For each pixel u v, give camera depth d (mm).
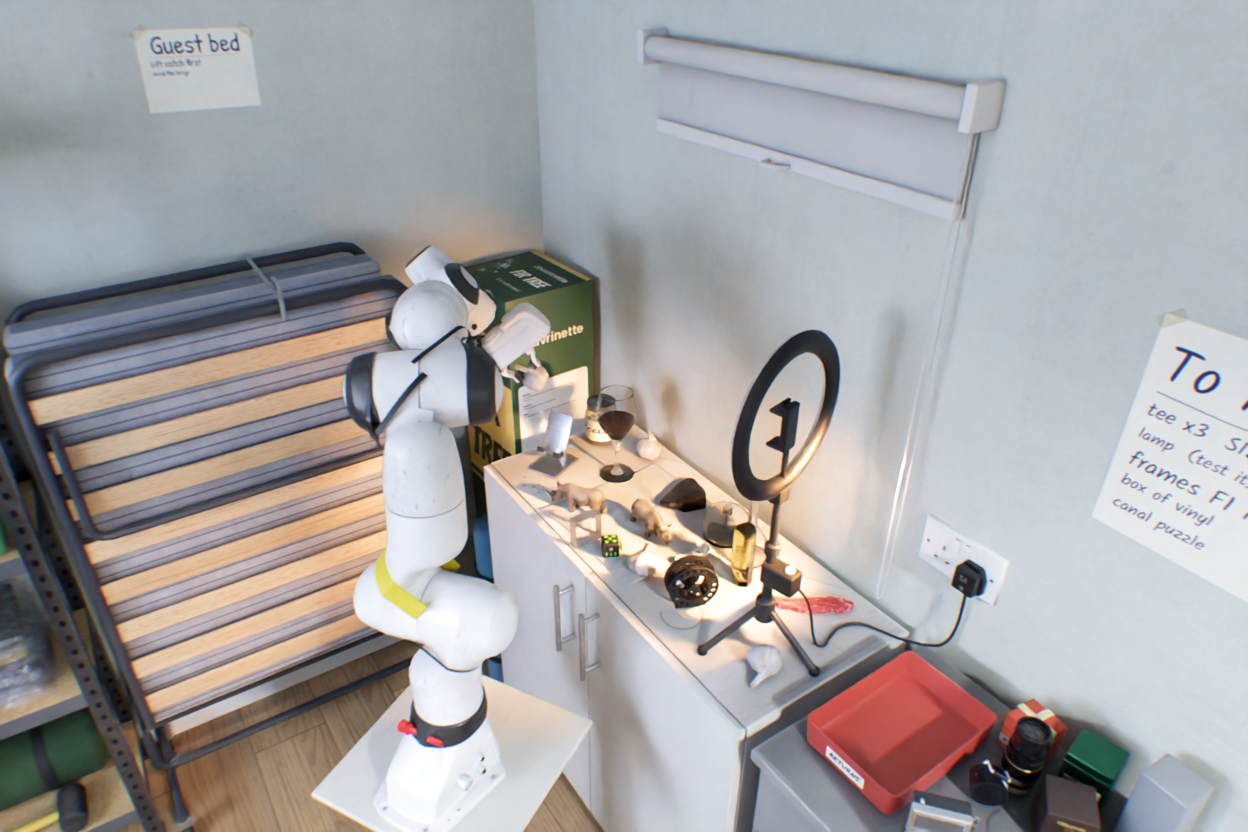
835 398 1294
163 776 2116
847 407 1462
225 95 1682
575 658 1754
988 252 1150
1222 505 979
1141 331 1005
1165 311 975
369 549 1926
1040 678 1269
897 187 1216
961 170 1093
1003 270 1138
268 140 1764
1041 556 1210
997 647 1324
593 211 1991
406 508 1113
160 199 1696
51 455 1462
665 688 1436
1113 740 1190
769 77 1327
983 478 1260
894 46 1184
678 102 1589
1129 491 1071
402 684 2385
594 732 1782
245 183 1774
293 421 1710
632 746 1628
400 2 1794
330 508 1843
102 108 1577
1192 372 967
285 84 1736
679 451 1962
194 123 1673
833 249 1388
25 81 1495
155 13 1561
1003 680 1331
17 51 1472
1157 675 1106
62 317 1578
